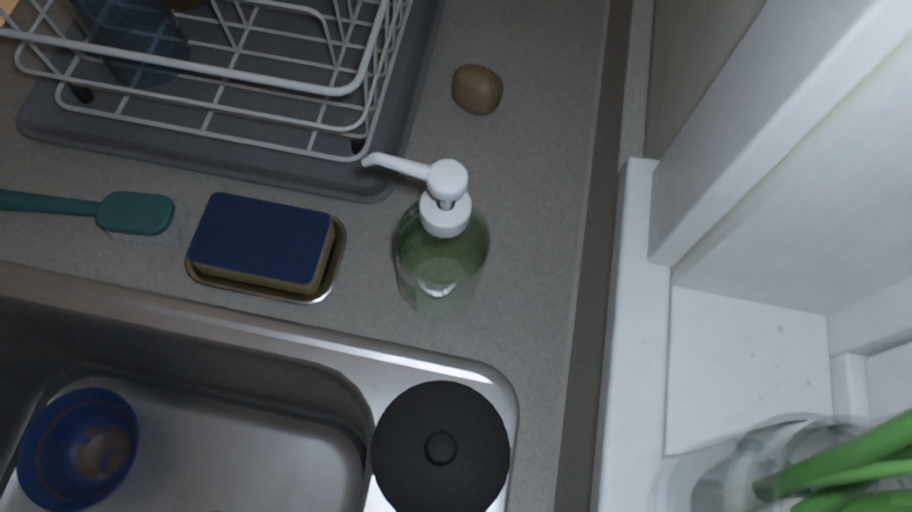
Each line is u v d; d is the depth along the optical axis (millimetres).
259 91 545
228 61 588
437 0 612
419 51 591
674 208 299
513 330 484
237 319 478
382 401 455
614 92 503
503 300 494
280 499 612
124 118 528
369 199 510
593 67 598
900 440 140
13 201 500
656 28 482
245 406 642
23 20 608
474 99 538
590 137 562
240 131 554
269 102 569
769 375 307
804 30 200
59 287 487
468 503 415
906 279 269
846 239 250
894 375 274
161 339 480
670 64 419
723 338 315
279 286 478
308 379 494
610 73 541
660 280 328
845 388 296
